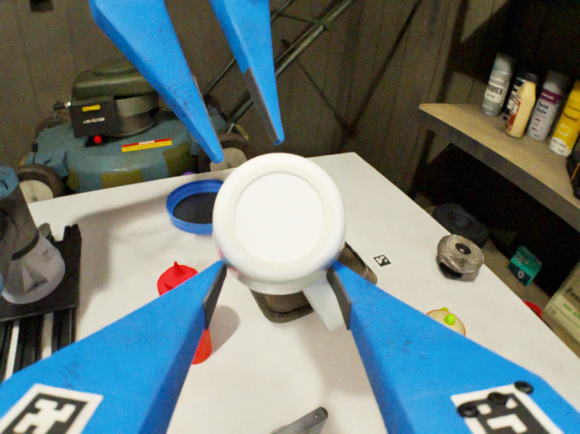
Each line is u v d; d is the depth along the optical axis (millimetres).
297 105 1762
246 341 502
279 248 138
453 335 89
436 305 581
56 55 1148
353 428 399
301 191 141
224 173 908
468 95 1120
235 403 419
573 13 697
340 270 151
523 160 661
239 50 201
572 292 741
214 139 179
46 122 1099
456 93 1169
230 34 202
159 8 167
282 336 514
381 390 77
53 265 495
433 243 728
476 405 58
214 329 514
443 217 1037
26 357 394
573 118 675
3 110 1161
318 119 1867
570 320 754
